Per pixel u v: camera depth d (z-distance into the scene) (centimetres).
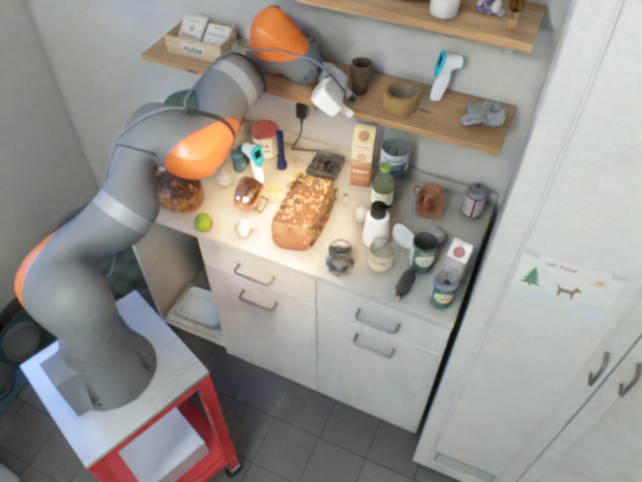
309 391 231.9
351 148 191.5
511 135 161.4
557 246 106.0
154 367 147.3
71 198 269.4
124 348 134.9
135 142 119.0
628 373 122.8
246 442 217.6
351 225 173.5
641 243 97.0
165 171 177.0
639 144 84.3
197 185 174.3
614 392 129.7
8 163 226.7
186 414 202.4
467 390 157.2
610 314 112.5
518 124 157.9
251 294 188.6
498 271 117.7
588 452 153.5
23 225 245.6
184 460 182.2
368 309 164.2
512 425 160.3
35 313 113.8
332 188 170.4
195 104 191.1
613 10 72.3
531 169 96.3
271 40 134.6
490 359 141.7
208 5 174.5
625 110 81.5
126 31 197.8
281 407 227.2
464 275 160.4
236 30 176.9
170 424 189.6
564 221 101.1
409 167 186.0
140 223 119.0
